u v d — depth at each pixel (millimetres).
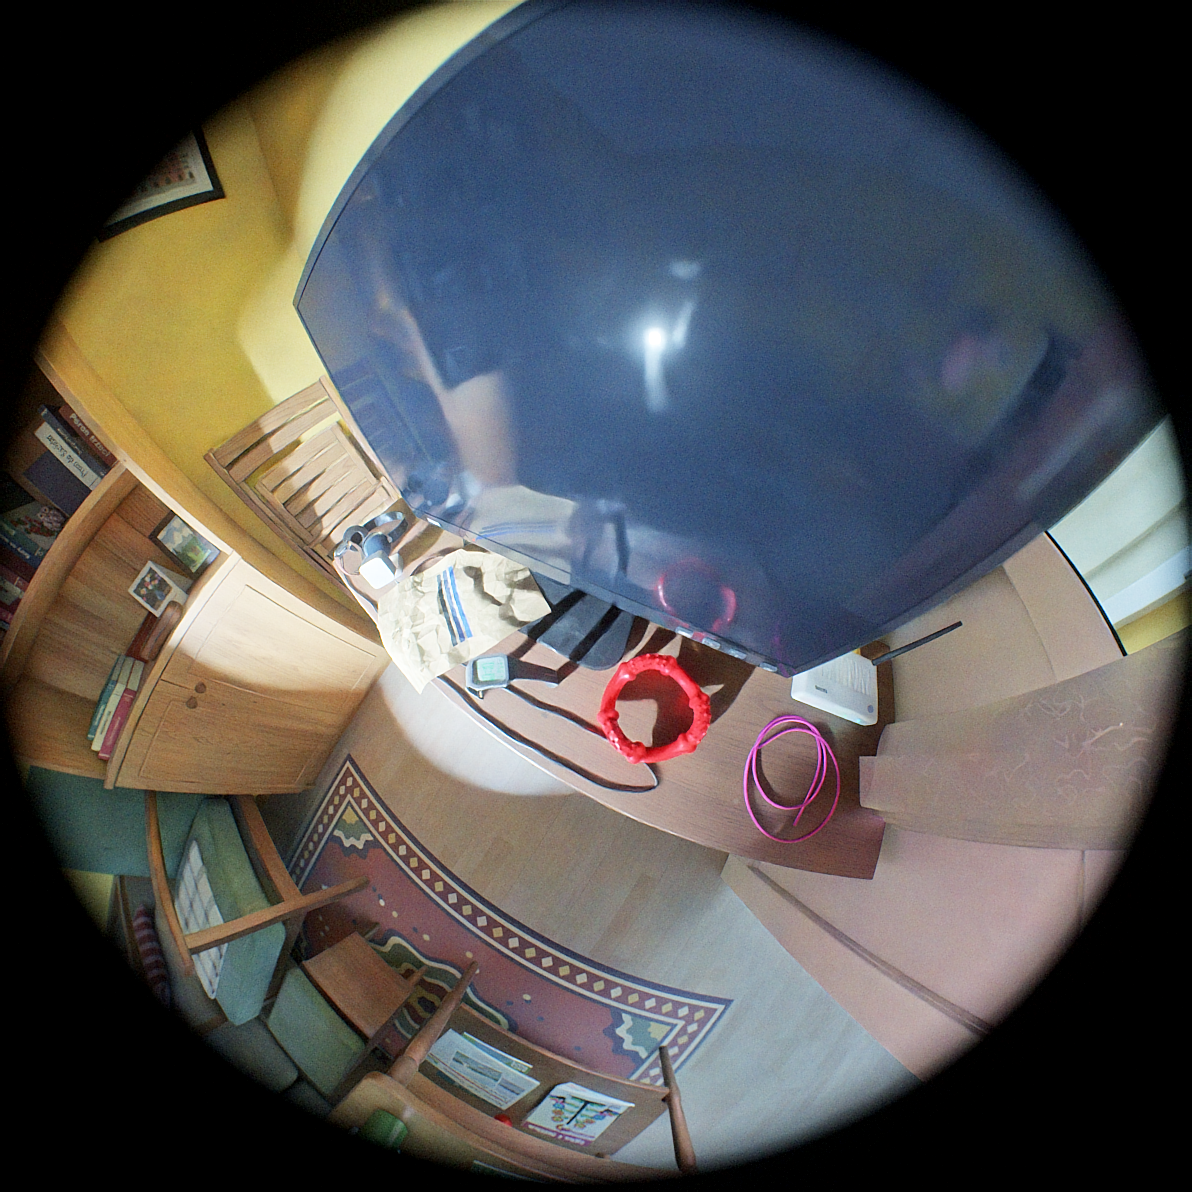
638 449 133
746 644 230
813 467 86
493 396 143
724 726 269
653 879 424
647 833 513
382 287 81
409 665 340
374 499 682
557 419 140
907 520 68
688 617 248
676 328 72
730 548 154
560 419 140
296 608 435
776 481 103
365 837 439
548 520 237
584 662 320
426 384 154
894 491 66
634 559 219
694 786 231
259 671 341
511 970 231
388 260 63
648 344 83
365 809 501
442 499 320
